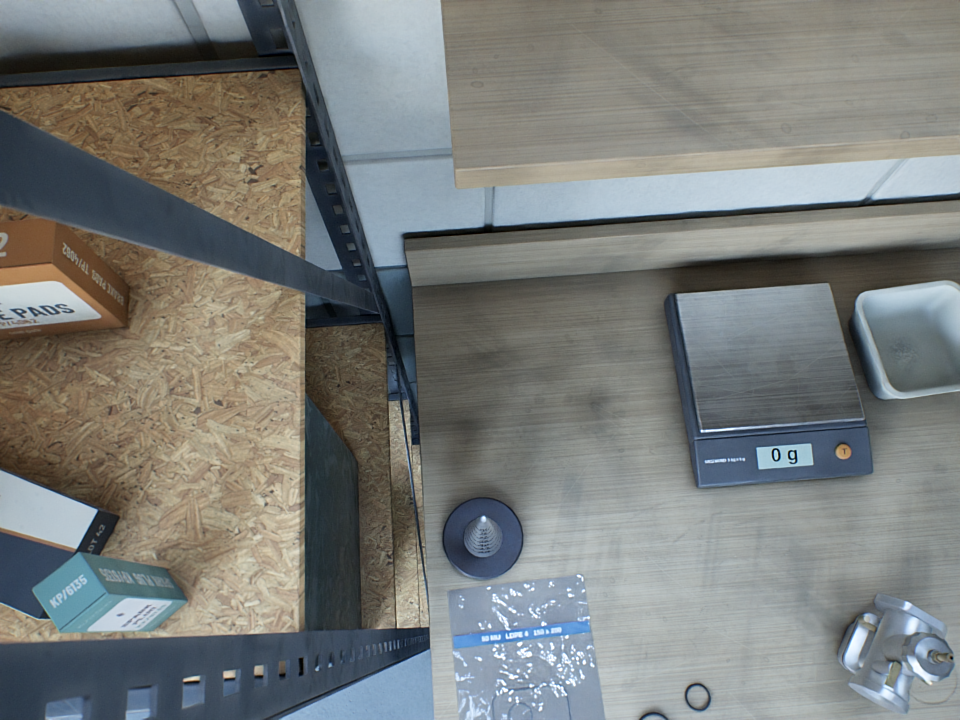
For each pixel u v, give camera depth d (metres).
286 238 0.479
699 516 0.803
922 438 0.831
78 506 0.395
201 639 0.245
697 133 0.373
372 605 0.850
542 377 0.858
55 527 0.391
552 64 0.388
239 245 0.331
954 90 0.382
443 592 0.777
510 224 0.829
